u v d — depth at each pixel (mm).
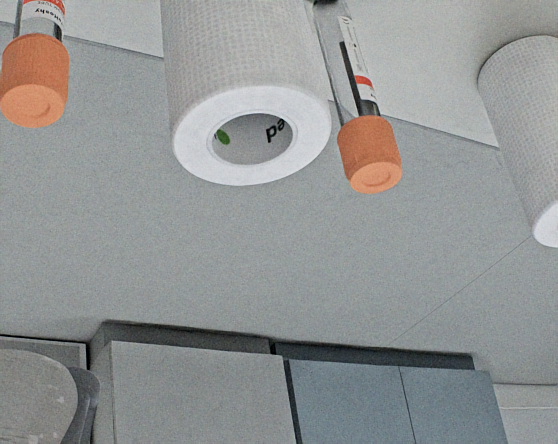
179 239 1812
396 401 2411
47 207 1627
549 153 267
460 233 1980
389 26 281
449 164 1707
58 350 2149
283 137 216
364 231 1901
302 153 216
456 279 2207
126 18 260
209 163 214
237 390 2133
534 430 3086
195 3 210
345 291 2165
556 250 2150
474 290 2291
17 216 1638
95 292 1970
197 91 194
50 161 1499
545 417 3161
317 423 2225
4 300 1941
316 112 202
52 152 1476
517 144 280
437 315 2406
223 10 204
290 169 222
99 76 1323
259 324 2268
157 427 1955
